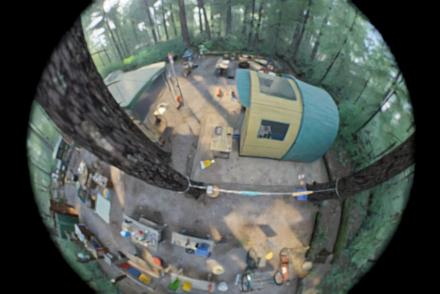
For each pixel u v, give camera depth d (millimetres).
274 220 2657
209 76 6072
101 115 347
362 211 1780
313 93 2275
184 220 2708
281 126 2469
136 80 2386
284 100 2273
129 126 1792
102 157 428
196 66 6894
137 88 2275
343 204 2367
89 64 463
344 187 1494
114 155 236
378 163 607
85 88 200
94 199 2527
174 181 1376
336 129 2137
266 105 2318
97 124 329
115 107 1326
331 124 2148
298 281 1120
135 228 1828
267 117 2406
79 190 2167
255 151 3270
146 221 2382
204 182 3261
